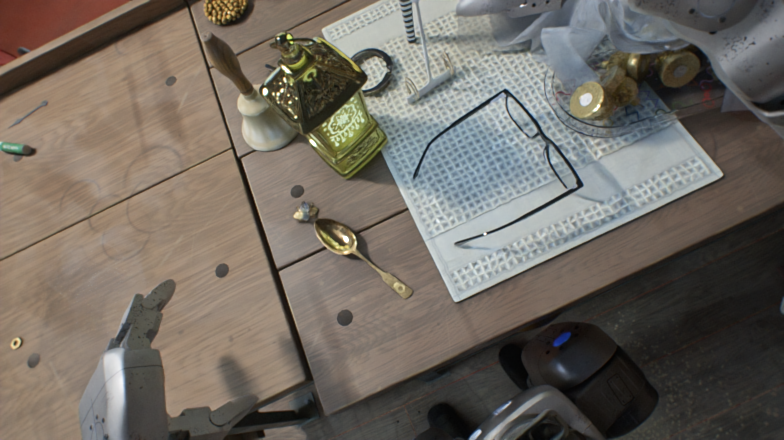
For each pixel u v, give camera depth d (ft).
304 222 1.754
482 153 1.704
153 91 2.156
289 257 1.714
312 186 1.804
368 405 3.968
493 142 1.711
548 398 1.481
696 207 1.496
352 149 1.674
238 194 1.858
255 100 1.759
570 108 1.578
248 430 3.103
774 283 3.699
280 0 2.209
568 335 1.804
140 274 1.813
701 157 1.542
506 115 1.741
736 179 1.503
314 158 1.849
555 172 1.616
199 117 2.044
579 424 1.439
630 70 1.580
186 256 1.801
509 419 1.486
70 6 6.772
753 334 3.601
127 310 1.267
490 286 1.534
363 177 1.775
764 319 3.623
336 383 1.518
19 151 2.137
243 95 1.729
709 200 1.496
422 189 1.699
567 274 1.500
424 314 1.543
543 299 1.487
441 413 3.764
